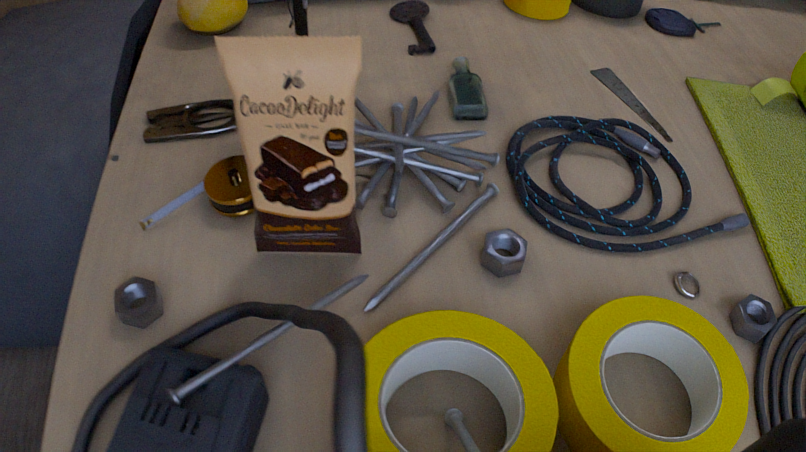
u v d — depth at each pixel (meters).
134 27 0.678
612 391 0.361
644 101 0.560
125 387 0.347
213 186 0.438
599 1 0.654
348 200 0.371
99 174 0.584
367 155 0.447
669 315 0.354
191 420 0.294
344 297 0.402
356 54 0.299
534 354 0.335
